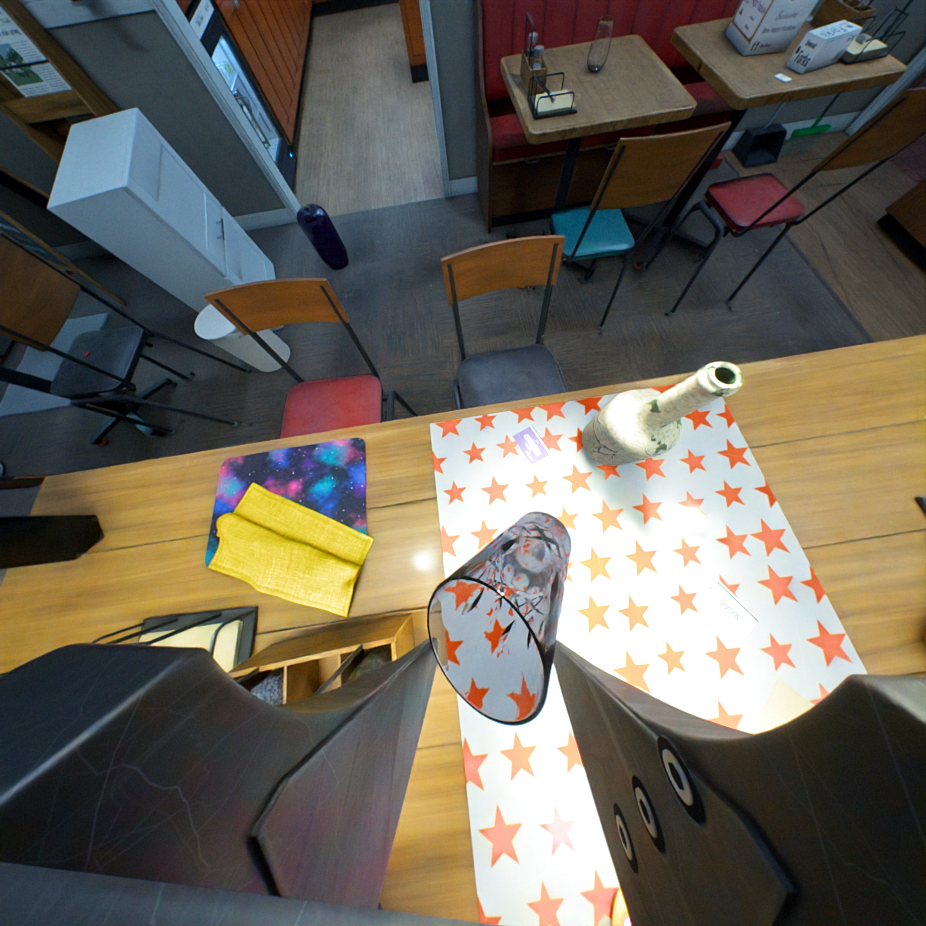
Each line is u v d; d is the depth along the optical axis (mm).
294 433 700
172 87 1357
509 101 1506
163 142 1219
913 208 1502
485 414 393
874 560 304
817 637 281
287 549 329
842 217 1699
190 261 1203
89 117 1384
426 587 322
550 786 256
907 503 321
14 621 338
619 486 344
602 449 310
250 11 1911
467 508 347
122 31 1195
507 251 553
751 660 278
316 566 328
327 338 1627
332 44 3035
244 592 333
